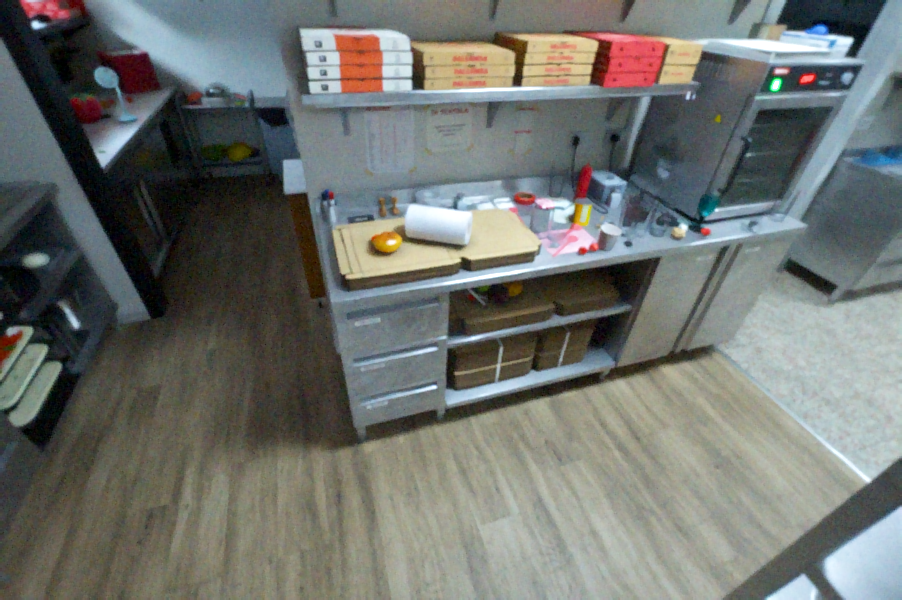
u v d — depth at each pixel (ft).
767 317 9.361
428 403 6.203
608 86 5.195
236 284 9.599
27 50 5.691
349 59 4.226
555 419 6.957
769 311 9.540
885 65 7.950
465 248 5.137
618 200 6.573
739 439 6.781
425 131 6.005
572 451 6.493
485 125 6.231
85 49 11.537
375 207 6.325
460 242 5.037
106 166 7.316
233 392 7.152
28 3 10.096
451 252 5.050
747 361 8.222
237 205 12.801
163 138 10.696
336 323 4.774
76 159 6.585
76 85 11.731
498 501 5.826
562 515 5.706
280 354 7.902
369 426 6.715
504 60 4.703
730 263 6.537
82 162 6.632
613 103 6.602
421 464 6.225
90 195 6.936
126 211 8.226
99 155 7.641
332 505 5.698
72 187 6.798
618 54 4.984
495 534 5.477
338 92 4.374
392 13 5.034
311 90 4.284
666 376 7.822
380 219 6.052
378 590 4.930
